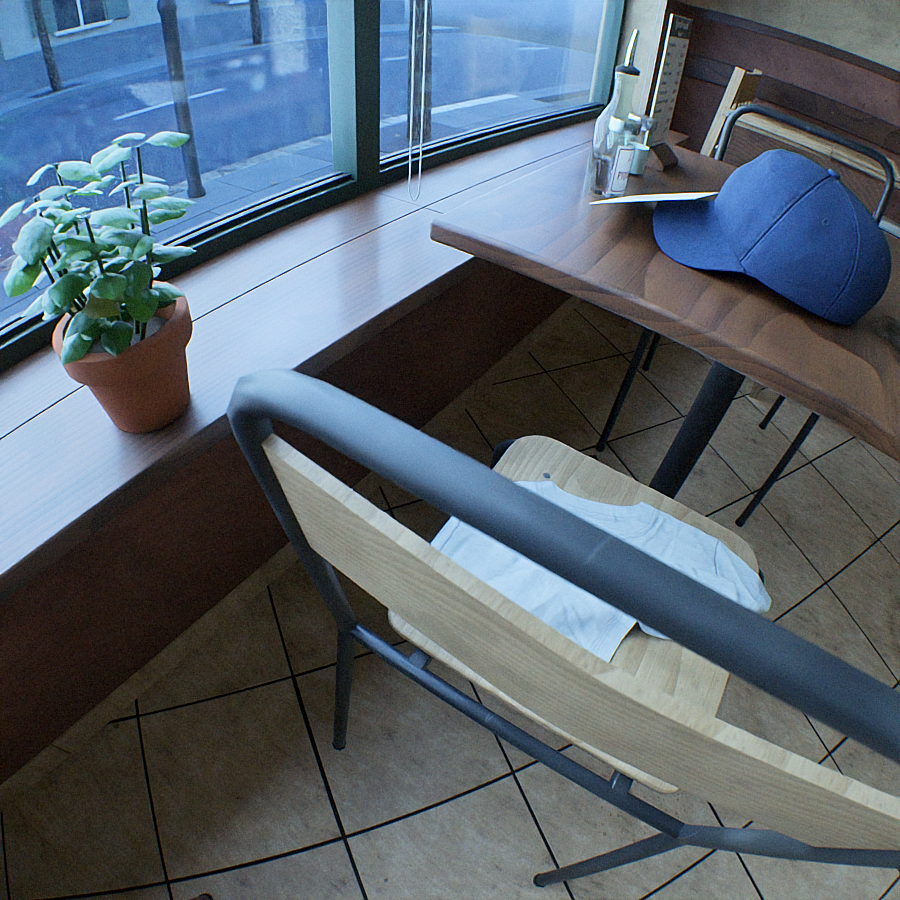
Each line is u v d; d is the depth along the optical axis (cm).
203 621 92.6
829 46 108.3
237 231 72.8
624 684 17.9
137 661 82.9
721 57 135.2
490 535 16.4
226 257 71.6
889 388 35.2
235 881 66.4
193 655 94.1
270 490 30.4
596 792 41.6
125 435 47.4
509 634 21.1
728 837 29.8
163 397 45.4
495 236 50.0
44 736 71.4
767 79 128.2
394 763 81.1
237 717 86.2
